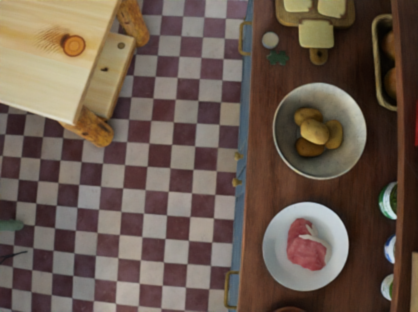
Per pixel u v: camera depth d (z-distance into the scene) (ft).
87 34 4.597
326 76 3.291
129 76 6.294
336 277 3.070
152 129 6.178
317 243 3.069
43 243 5.945
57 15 4.637
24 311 5.795
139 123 6.192
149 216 6.000
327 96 3.146
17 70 4.546
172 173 6.086
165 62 6.322
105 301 5.826
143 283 5.864
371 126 3.233
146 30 6.101
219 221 5.986
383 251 3.094
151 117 6.205
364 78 3.289
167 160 6.112
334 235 3.089
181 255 5.921
